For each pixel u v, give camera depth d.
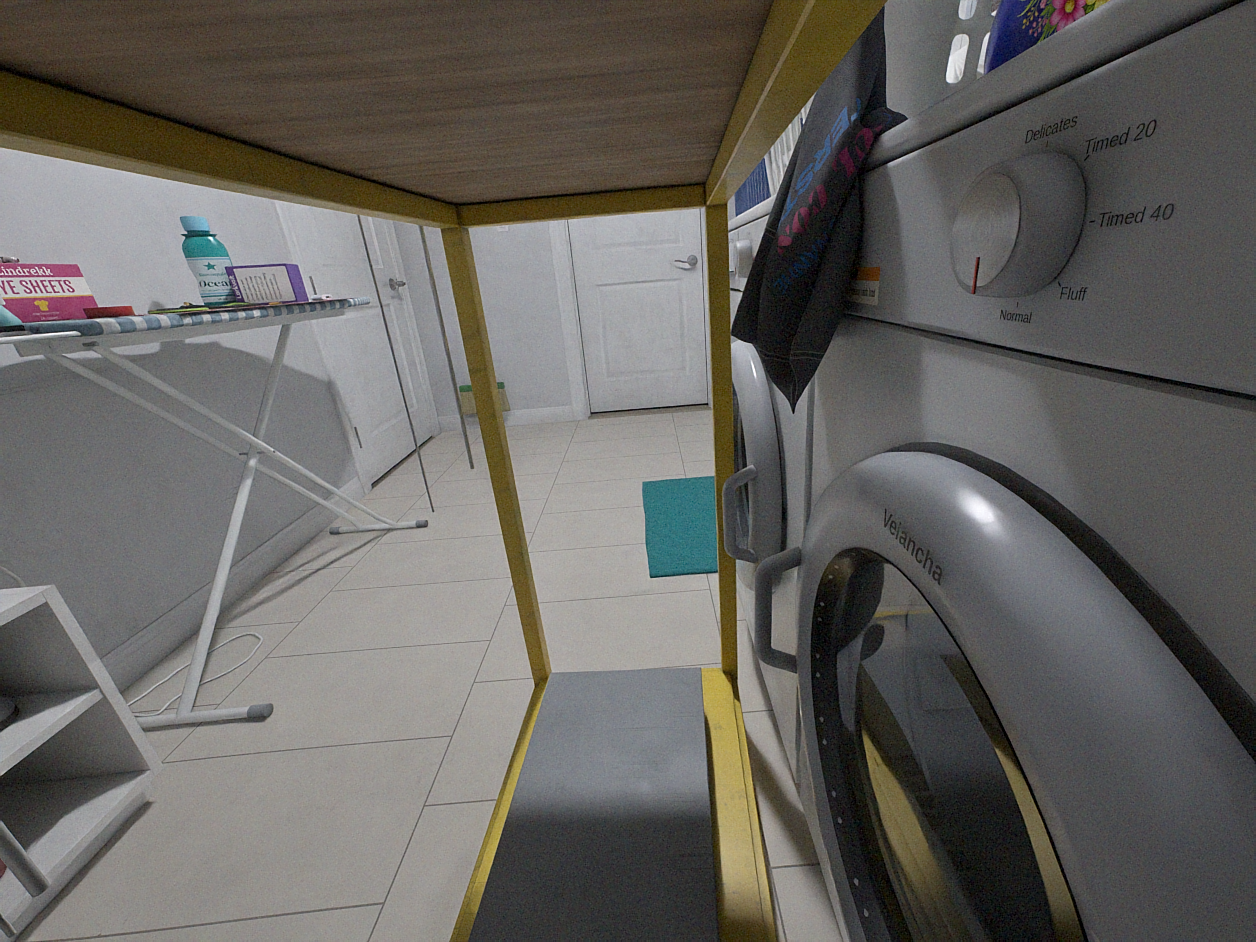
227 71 0.255
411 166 0.470
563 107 0.340
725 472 0.844
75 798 0.930
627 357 3.338
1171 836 0.170
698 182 0.688
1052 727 0.206
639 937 0.526
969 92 0.293
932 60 0.584
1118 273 0.208
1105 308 0.215
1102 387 0.224
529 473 2.519
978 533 0.259
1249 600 0.176
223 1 0.197
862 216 0.438
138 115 0.293
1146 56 0.193
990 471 0.314
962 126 0.309
